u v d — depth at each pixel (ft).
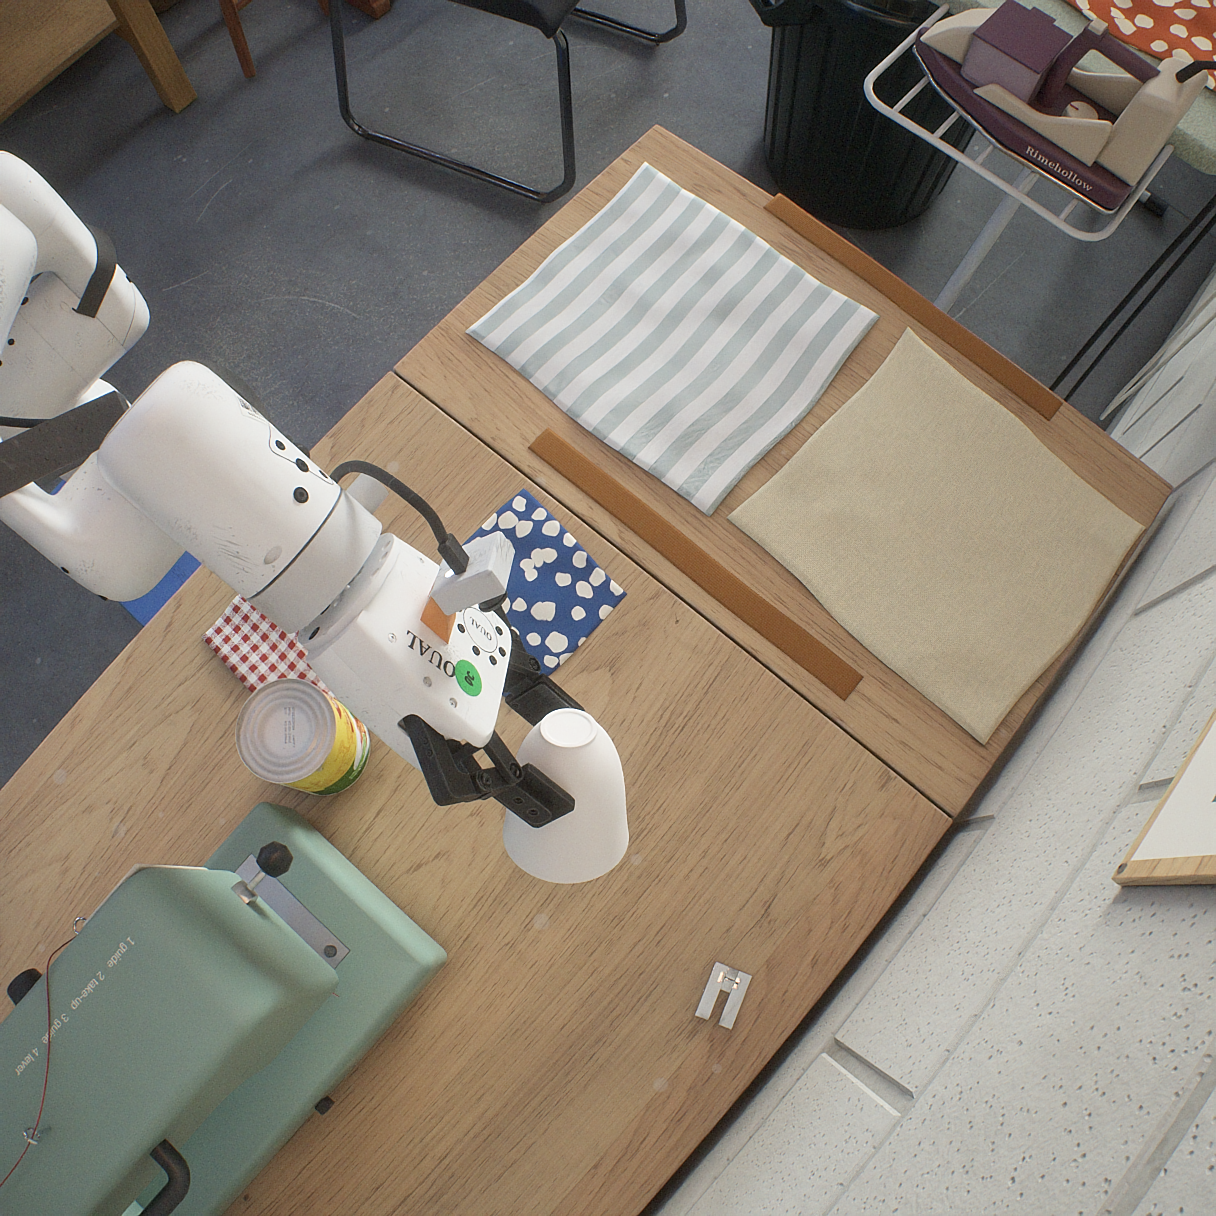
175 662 2.573
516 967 2.342
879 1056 1.759
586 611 2.590
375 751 2.498
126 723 2.528
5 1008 2.315
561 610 2.591
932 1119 1.357
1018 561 2.595
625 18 6.401
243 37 5.978
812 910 2.366
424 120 6.157
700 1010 2.290
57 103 6.356
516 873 2.407
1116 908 1.332
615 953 2.348
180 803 2.466
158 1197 1.417
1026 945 1.558
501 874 2.407
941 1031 1.590
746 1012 2.301
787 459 2.703
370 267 5.823
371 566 1.603
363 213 5.944
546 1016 2.308
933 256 5.781
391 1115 2.243
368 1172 2.203
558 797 1.738
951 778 2.449
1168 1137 0.867
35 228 2.047
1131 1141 0.904
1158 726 1.683
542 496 2.684
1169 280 5.734
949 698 2.503
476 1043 2.291
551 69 6.265
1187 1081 0.896
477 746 1.625
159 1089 1.412
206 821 2.452
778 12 4.336
